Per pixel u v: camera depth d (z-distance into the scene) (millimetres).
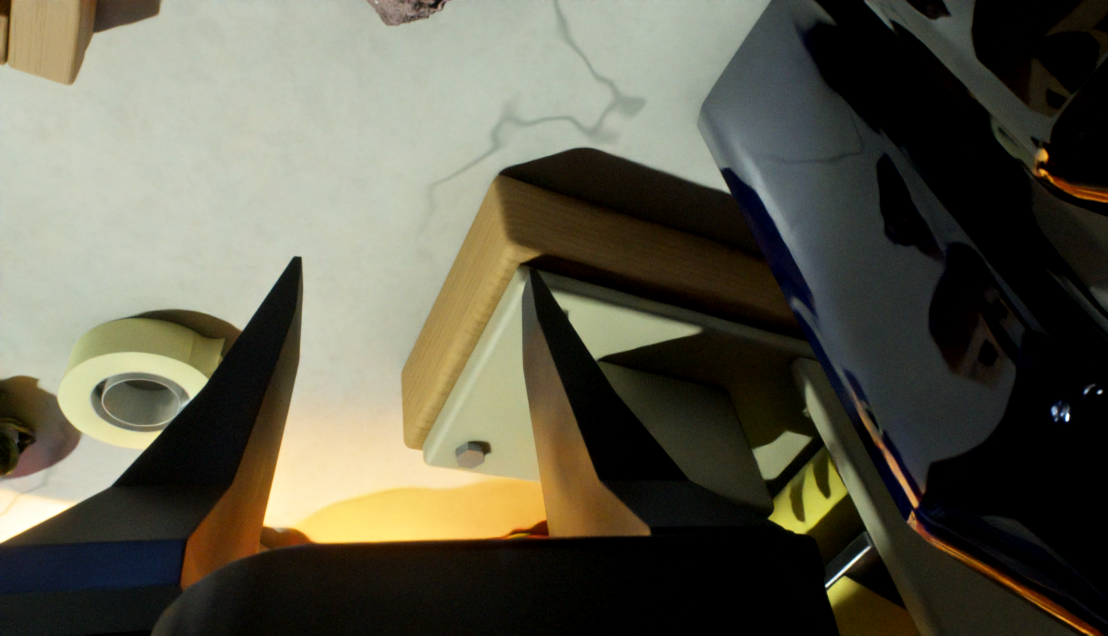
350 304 365
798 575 65
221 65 290
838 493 338
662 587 58
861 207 238
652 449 160
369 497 452
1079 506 176
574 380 170
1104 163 130
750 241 376
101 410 361
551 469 181
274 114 304
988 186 220
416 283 363
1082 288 193
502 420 342
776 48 292
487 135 322
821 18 282
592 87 316
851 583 300
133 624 125
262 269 346
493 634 53
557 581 58
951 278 207
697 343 330
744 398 356
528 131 323
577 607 56
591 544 61
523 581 57
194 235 331
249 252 340
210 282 346
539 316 181
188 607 55
